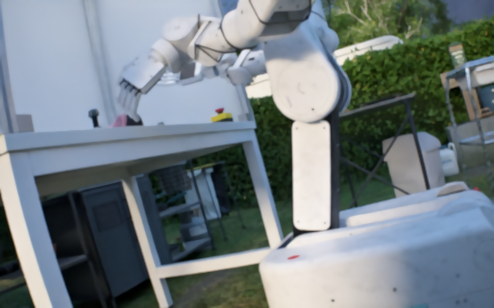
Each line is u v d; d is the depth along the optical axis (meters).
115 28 2.047
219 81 1.873
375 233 0.915
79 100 1.893
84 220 2.127
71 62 1.892
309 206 1.053
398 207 1.081
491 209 0.846
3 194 0.675
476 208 0.824
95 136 0.880
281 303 0.902
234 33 0.875
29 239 0.660
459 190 1.075
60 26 1.862
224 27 0.893
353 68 4.544
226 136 1.544
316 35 1.123
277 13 0.847
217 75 1.472
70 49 1.902
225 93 1.868
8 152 0.663
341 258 0.834
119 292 2.166
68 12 1.935
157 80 1.007
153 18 1.964
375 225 0.959
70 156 0.808
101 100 2.048
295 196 1.065
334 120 1.049
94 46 2.060
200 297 2.122
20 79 1.568
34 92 1.631
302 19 0.839
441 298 0.754
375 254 0.803
